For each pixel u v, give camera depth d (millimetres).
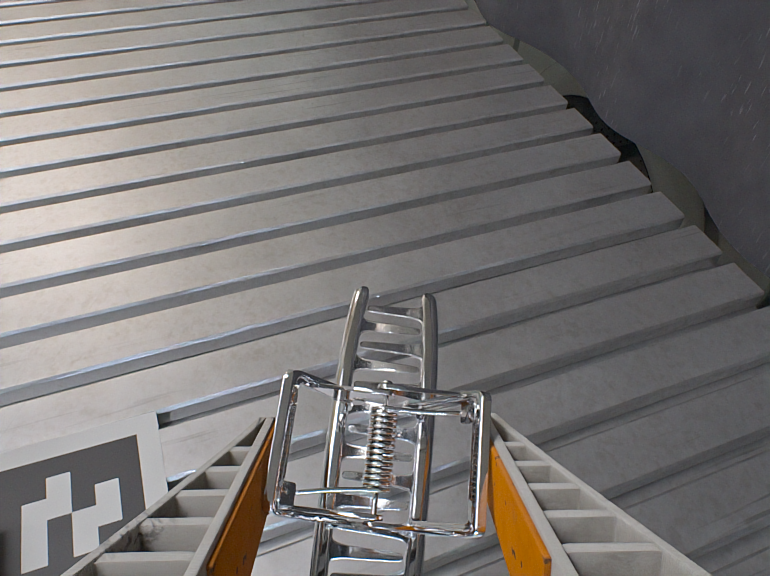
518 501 109
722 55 385
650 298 358
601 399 311
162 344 319
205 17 557
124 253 360
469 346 328
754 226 373
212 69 499
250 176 412
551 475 122
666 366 326
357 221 388
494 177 425
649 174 826
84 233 376
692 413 308
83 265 352
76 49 508
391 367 173
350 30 555
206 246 372
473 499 130
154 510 105
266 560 251
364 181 415
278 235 387
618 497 290
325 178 416
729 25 374
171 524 101
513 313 347
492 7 567
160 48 526
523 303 350
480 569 253
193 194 397
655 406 324
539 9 529
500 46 550
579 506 113
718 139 403
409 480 160
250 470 123
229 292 355
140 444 281
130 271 351
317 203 398
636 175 435
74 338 318
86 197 400
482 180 422
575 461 287
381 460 137
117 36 526
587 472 284
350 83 496
